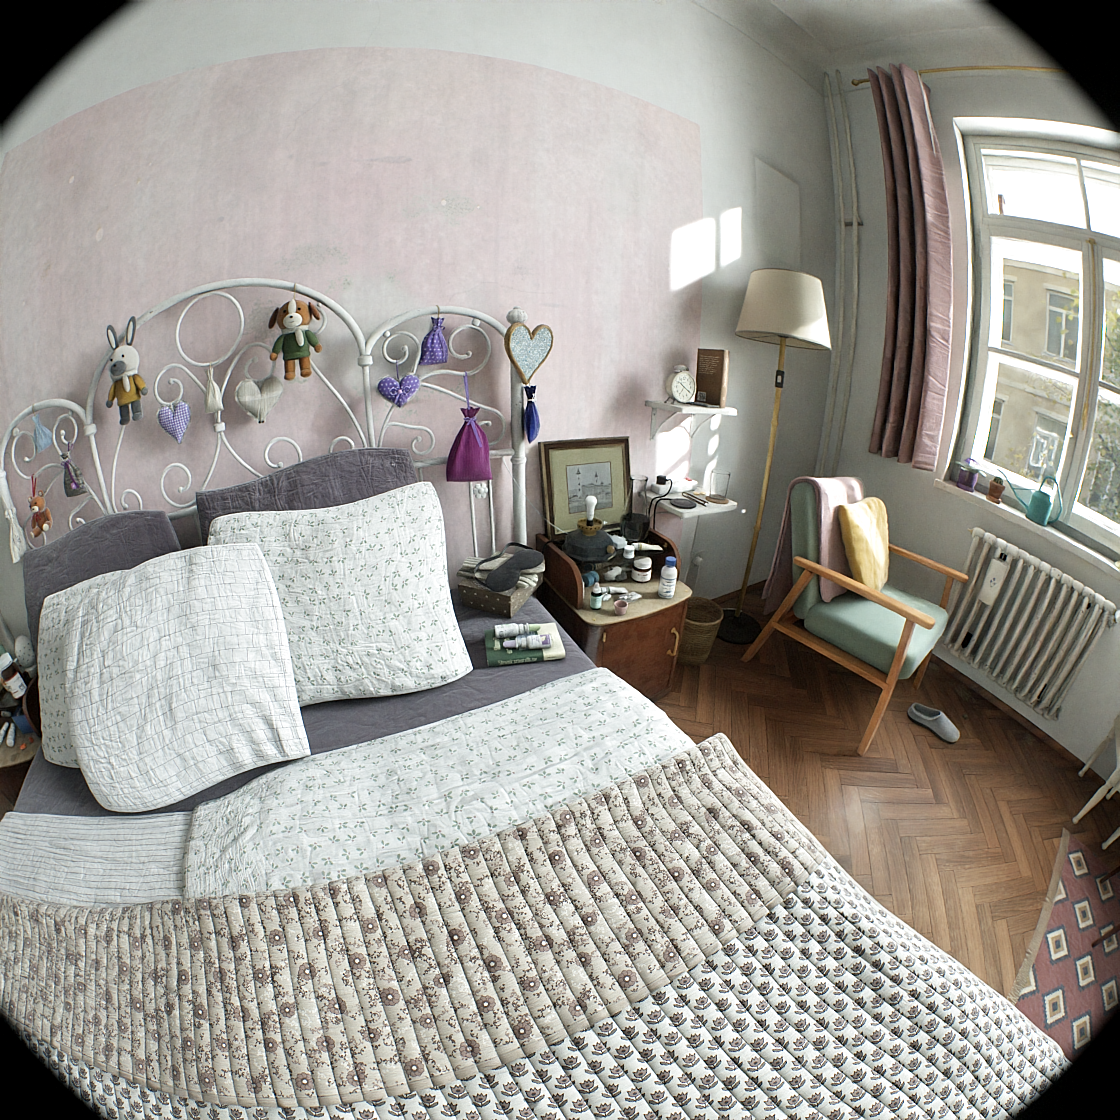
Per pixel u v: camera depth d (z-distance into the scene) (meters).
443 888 0.417
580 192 0.932
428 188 0.769
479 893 0.421
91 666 0.423
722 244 1.205
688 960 0.332
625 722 0.728
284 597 0.718
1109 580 0.644
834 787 1.050
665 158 0.954
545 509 1.315
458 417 1.118
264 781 0.557
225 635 0.574
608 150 0.881
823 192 1.255
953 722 1.173
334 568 0.752
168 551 0.720
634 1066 0.224
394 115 0.607
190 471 0.808
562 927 0.386
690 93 0.826
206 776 0.500
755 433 1.694
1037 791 0.736
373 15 0.359
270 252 0.674
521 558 1.114
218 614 0.575
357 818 0.523
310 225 0.688
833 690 1.453
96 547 0.601
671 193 1.033
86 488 0.600
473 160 0.769
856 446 1.770
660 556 1.388
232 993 0.212
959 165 0.633
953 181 0.711
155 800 0.433
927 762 1.042
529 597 1.185
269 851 0.423
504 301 1.019
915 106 0.527
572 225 0.980
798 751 1.206
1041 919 0.343
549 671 0.905
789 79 0.857
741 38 0.687
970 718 1.166
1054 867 0.453
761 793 0.554
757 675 1.573
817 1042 0.196
